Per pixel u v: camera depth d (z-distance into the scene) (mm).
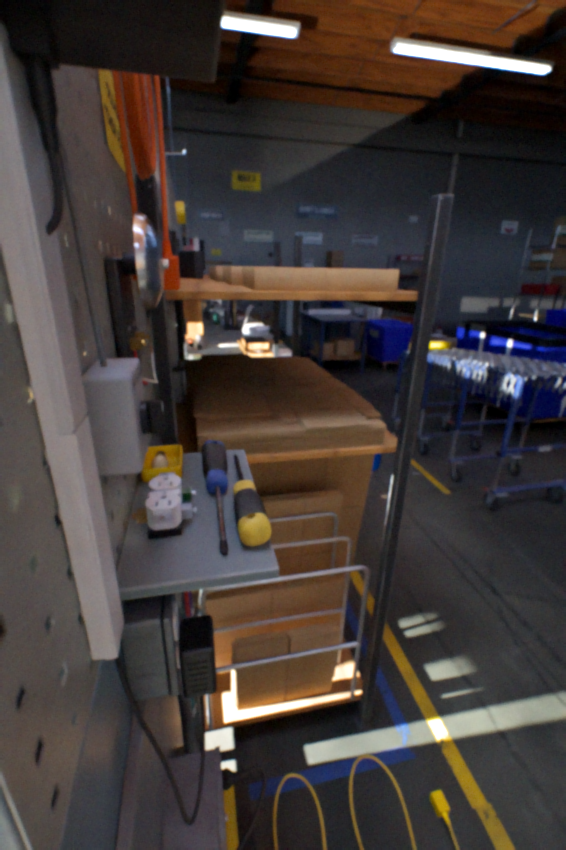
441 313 10202
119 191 503
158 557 372
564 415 3743
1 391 168
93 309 285
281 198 8432
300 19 5226
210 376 1452
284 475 1383
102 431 289
